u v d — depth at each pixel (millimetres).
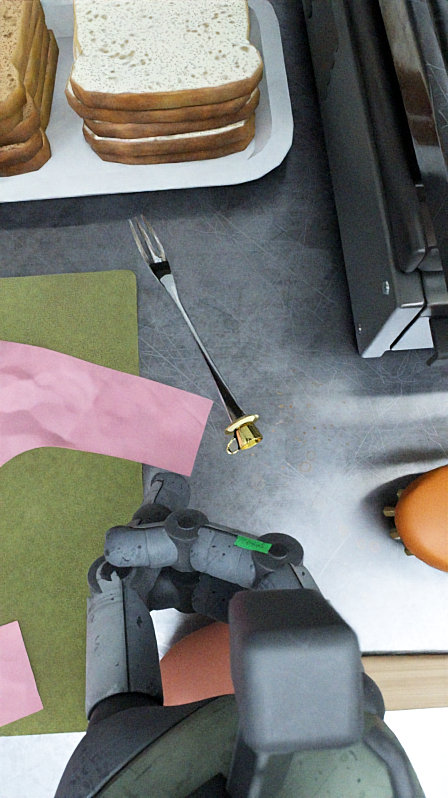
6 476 311
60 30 390
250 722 76
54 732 277
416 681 277
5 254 350
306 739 75
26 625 290
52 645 288
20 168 355
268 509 308
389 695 275
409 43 193
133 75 301
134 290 339
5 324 334
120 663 153
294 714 75
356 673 77
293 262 347
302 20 399
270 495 310
